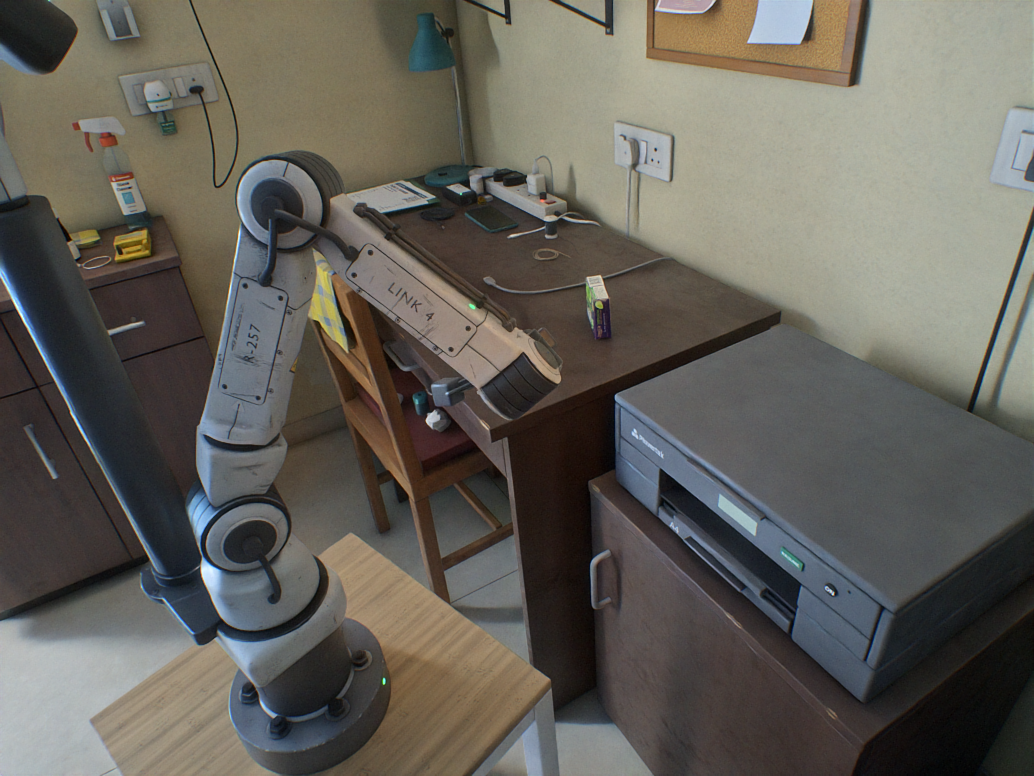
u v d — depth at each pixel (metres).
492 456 1.070
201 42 1.615
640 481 0.956
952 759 0.950
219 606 0.631
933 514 0.708
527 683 0.779
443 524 1.861
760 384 0.928
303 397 2.167
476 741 0.728
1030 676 1.016
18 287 0.512
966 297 0.913
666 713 1.074
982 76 0.805
